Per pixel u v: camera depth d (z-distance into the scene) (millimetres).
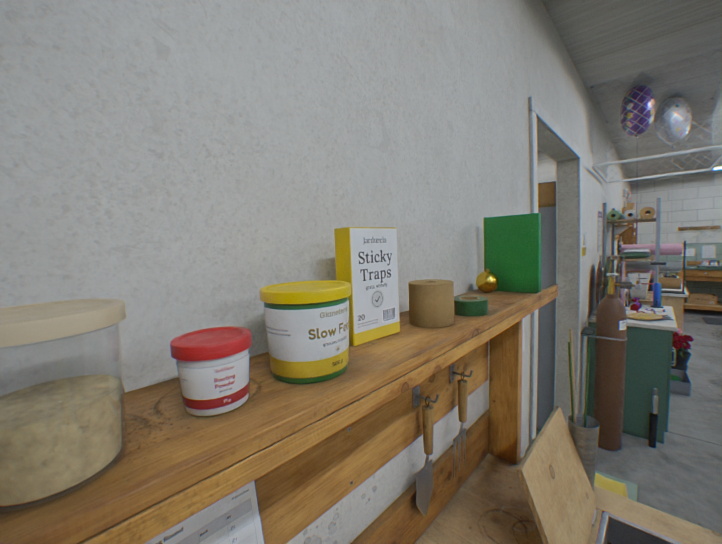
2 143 259
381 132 622
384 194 631
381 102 620
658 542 674
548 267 2394
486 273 850
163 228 352
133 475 199
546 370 2455
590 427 827
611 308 2159
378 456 597
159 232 349
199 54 374
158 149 346
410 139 692
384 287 492
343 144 549
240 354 285
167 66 350
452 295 546
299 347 327
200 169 380
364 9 580
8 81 261
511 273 862
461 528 732
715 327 4941
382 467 644
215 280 396
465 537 708
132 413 279
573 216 2153
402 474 696
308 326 326
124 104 322
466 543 693
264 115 439
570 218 2166
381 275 487
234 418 268
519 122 1222
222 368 270
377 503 635
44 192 280
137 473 201
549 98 1559
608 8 1509
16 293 268
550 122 1512
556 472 682
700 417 2544
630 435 2377
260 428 226
